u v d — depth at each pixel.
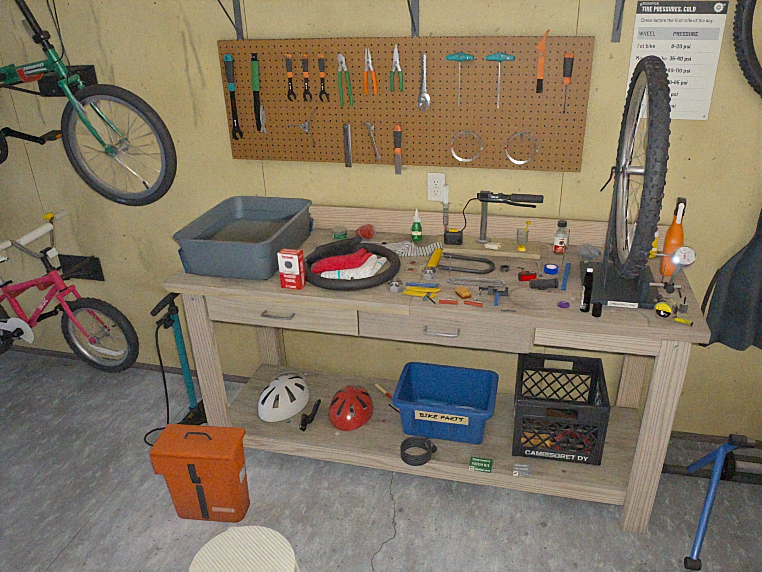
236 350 3.018
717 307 2.272
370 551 2.159
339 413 2.517
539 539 2.180
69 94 2.186
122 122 2.602
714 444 2.588
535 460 2.296
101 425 2.833
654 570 2.041
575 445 2.339
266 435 2.479
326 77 2.273
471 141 2.247
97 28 2.436
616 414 2.521
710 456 2.236
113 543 2.213
